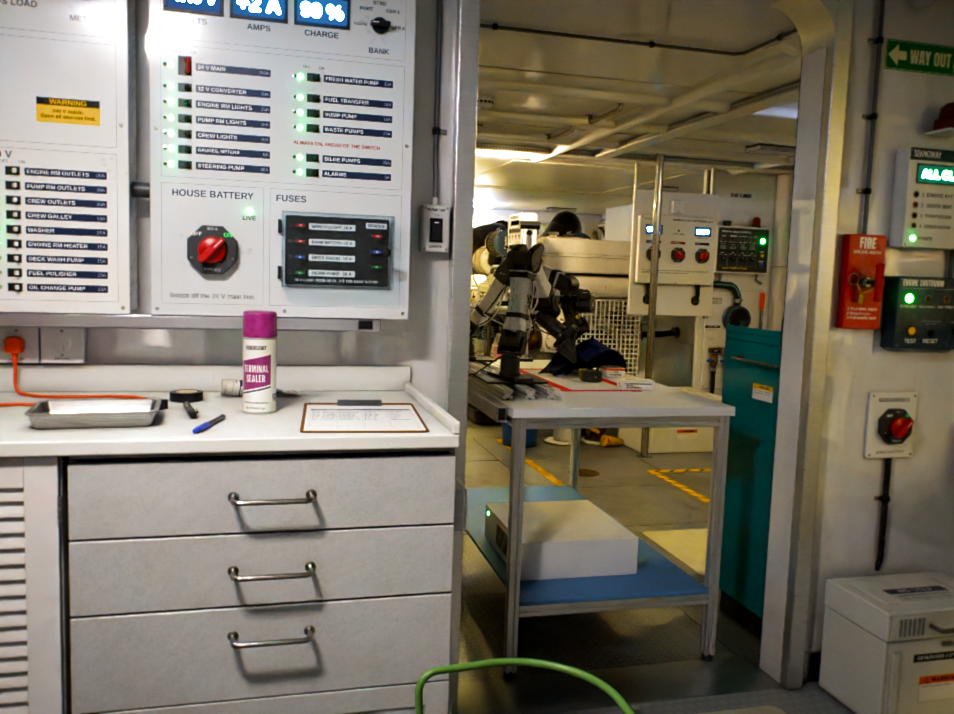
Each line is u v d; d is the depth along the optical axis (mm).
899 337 2286
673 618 2812
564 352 2890
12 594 1335
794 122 4116
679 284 5762
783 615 2359
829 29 2174
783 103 3515
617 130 4266
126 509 1363
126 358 1839
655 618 2807
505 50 2972
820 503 2344
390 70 1781
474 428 6126
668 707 2226
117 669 1386
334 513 1451
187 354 1871
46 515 1333
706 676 2402
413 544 1494
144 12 1775
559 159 5706
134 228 1777
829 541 2366
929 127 2303
